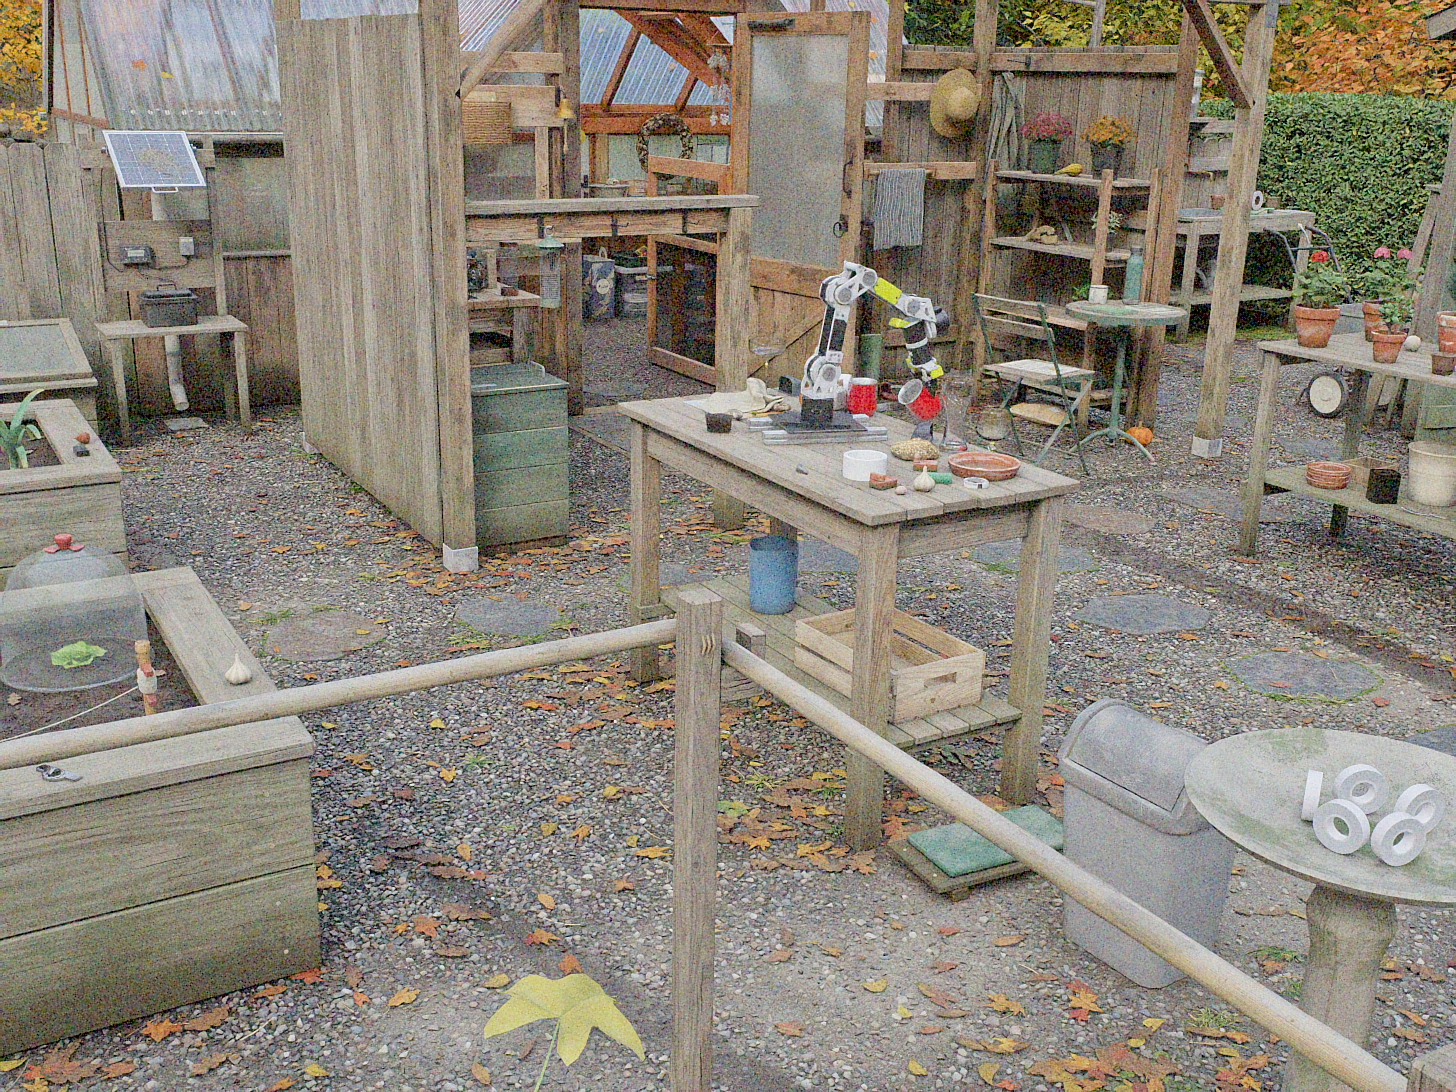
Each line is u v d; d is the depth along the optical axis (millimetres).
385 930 3023
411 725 3958
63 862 2572
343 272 5750
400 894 3155
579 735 3933
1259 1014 992
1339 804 2015
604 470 6536
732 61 7911
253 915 2781
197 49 7253
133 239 6820
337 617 4710
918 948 3002
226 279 7316
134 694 3119
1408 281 5274
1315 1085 2155
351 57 5288
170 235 6895
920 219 7914
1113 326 7145
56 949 2608
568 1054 1144
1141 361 7297
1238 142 6565
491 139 6581
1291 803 2170
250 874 2757
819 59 7018
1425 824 2080
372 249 5395
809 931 3056
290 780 2745
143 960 2695
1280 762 2236
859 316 9319
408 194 4957
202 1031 2697
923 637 3693
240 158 7221
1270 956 3005
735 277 5397
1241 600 5063
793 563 4068
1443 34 6867
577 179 7181
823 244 7223
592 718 4039
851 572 5252
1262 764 2226
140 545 5381
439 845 3348
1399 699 4275
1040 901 3185
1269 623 4848
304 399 6552
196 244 6964
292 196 6253
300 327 6439
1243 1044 2731
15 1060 2604
